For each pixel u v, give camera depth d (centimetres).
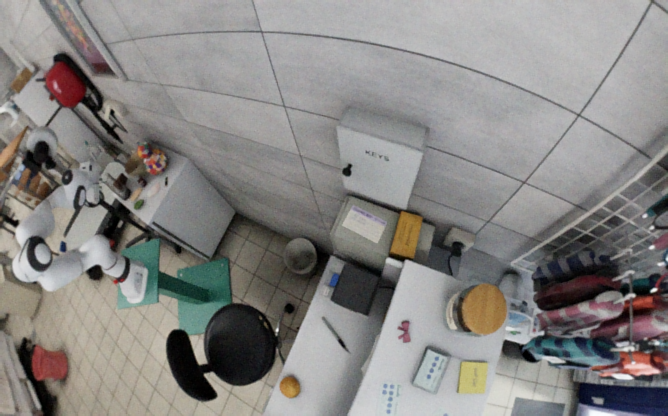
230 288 171.1
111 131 152.2
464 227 72.0
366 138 48.2
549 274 52.1
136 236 196.0
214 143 98.8
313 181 89.3
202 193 152.1
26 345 129.9
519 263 74.9
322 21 37.0
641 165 26.6
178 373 68.7
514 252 70.7
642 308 33.5
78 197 74.2
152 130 123.5
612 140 27.7
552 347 41.5
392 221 78.2
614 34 17.4
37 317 152.6
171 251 187.4
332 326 85.1
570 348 36.5
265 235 189.6
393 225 77.6
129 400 127.6
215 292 169.4
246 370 87.3
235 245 187.2
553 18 21.2
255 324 96.2
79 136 214.7
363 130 48.0
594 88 24.2
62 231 205.6
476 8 25.7
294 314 161.9
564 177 39.5
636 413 58.5
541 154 38.7
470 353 53.4
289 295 168.1
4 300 113.9
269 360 90.4
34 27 70.6
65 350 140.1
